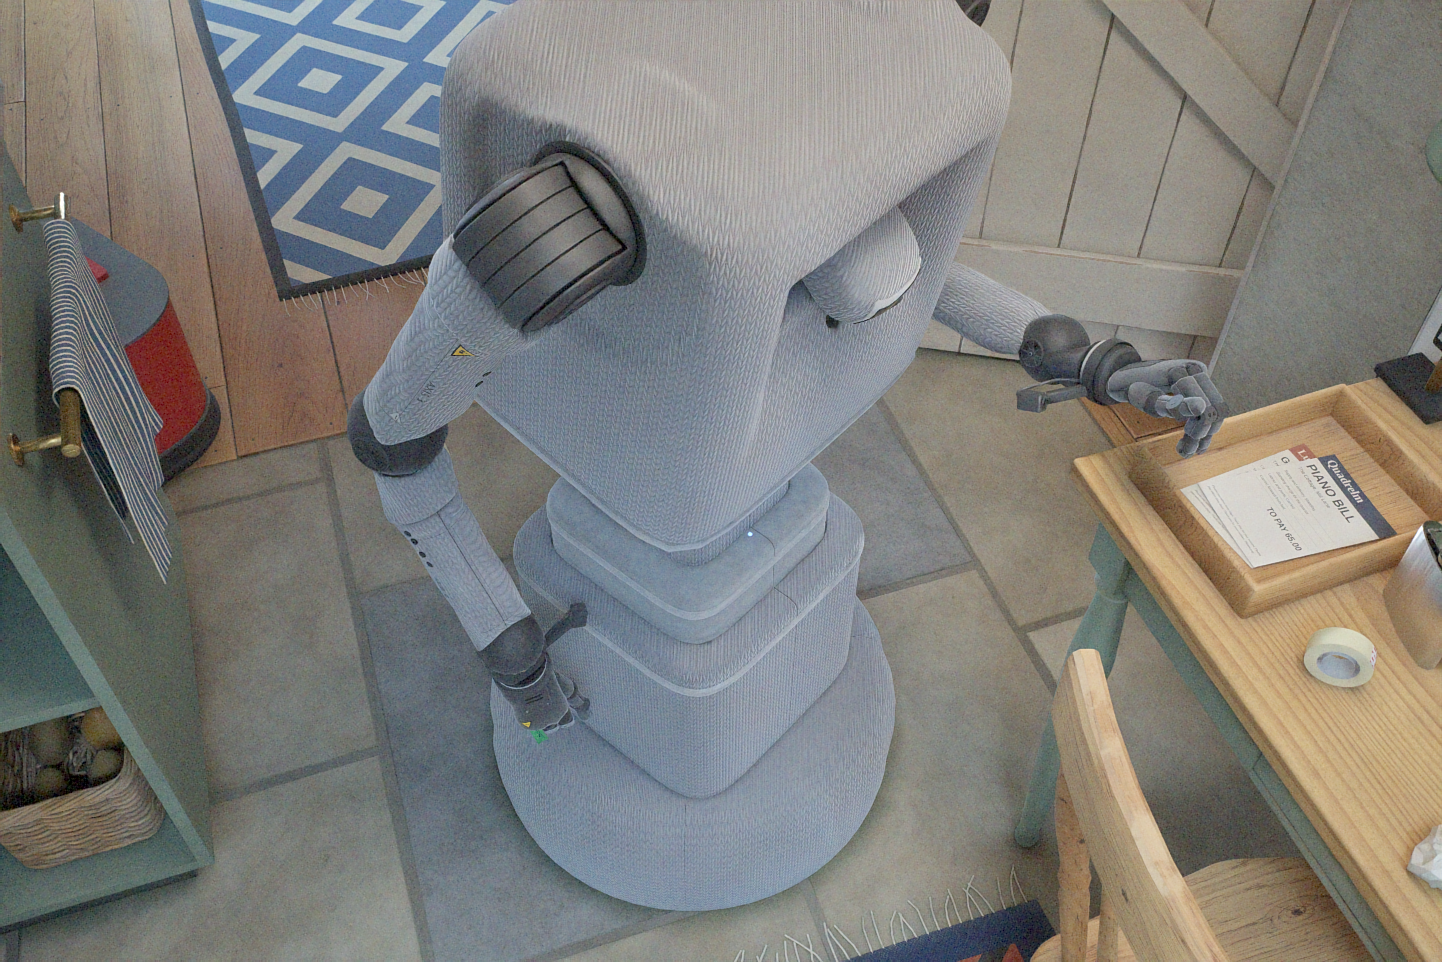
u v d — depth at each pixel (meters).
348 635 2.114
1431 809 1.101
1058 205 2.261
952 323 1.442
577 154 1.018
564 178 1.003
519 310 0.997
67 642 1.360
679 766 1.678
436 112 3.074
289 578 2.189
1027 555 2.227
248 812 1.910
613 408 1.181
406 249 2.744
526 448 2.384
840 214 1.045
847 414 1.378
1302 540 1.279
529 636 1.411
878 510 2.291
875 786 1.848
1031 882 1.846
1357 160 1.668
